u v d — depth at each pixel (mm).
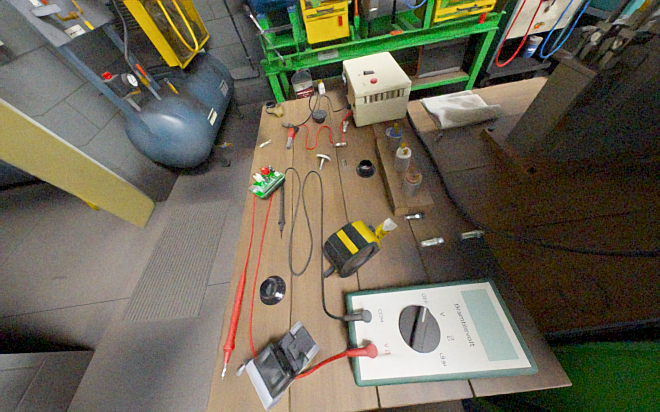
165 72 1469
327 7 1446
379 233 313
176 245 1397
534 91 599
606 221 360
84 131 1196
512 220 384
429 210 327
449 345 202
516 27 1584
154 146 1354
